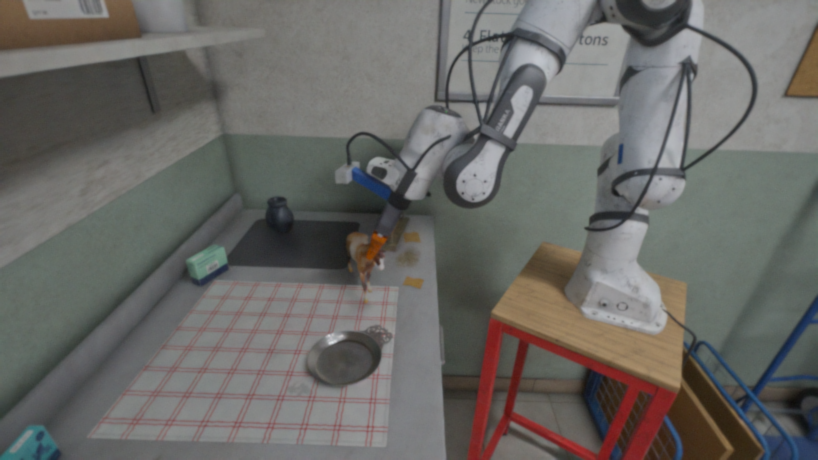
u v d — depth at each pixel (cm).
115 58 49.2
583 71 114.3
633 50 70.0
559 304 94.5
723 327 161.7
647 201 71.6
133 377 73.8
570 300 95.5
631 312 88.3
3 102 59.6
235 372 75.3
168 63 98.2
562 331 86.4
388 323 88.2
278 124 125.0
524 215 138.6
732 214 136.6
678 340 84.9
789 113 119.7
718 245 142.8
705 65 113.7
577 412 173.7
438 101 120.4
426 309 92.8
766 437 164.7
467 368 176.9
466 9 107.3
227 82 119.1
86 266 75.6
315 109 122.4
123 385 72.2
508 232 142.2
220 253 100.9
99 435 63.6
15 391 62.8
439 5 107.9
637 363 78.9
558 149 126.7
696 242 142.4
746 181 130.6
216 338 82.9
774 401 181.3
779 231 139.4
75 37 47.0
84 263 75.1
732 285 151.3
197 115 111.9
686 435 122.5
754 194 132.8
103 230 79.4
